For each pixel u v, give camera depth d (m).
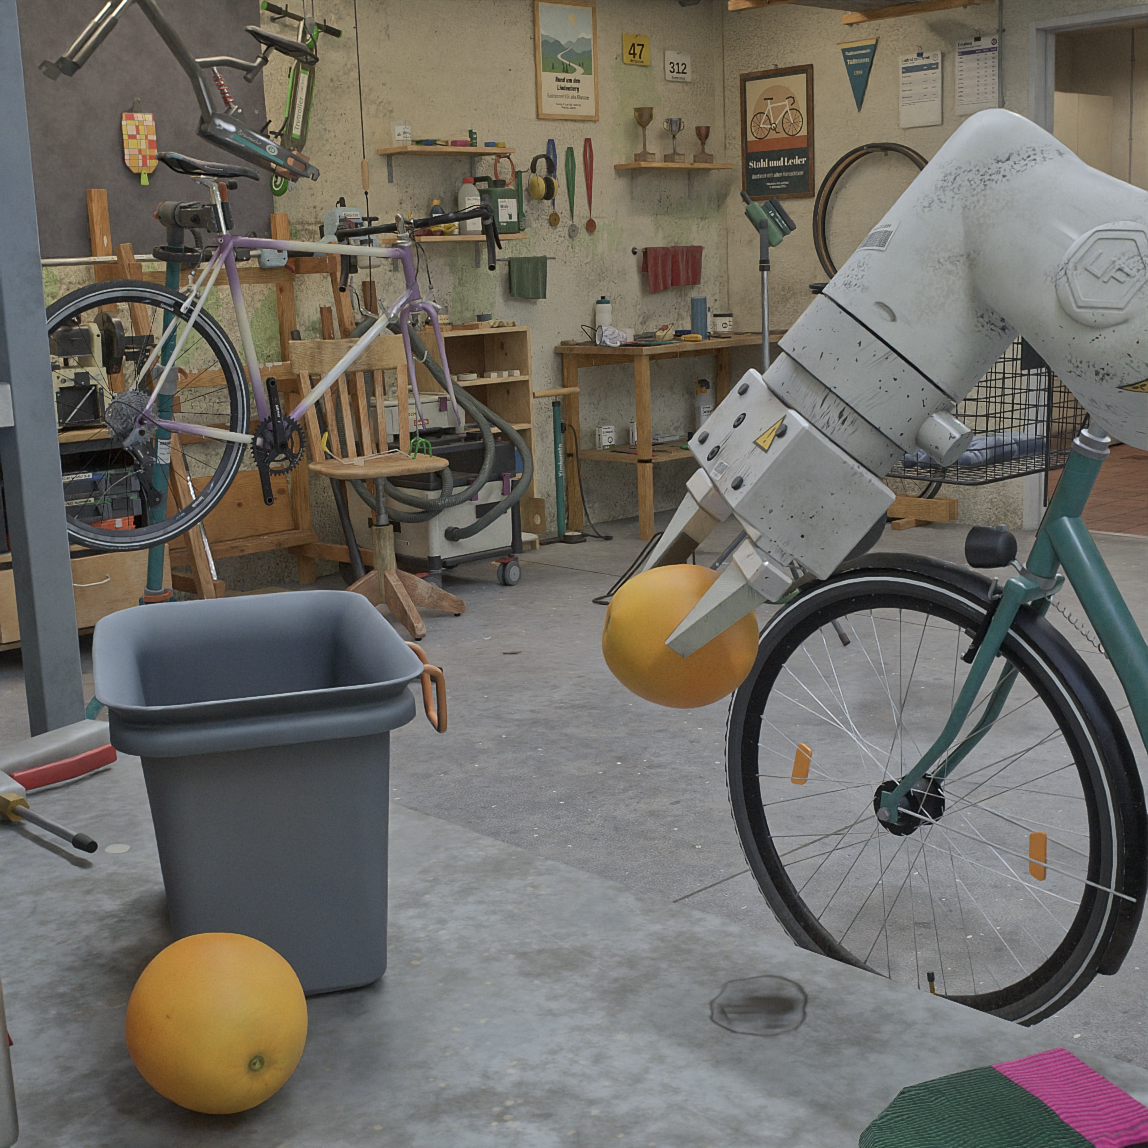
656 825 3.422
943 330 0.641
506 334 6.681
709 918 0.751
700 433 0.726
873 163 7.009
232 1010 0.567
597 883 0.799
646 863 3.209
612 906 0.770
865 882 3.067
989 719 2.292
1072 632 4.964
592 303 7.203
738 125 7.516
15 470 1.069
